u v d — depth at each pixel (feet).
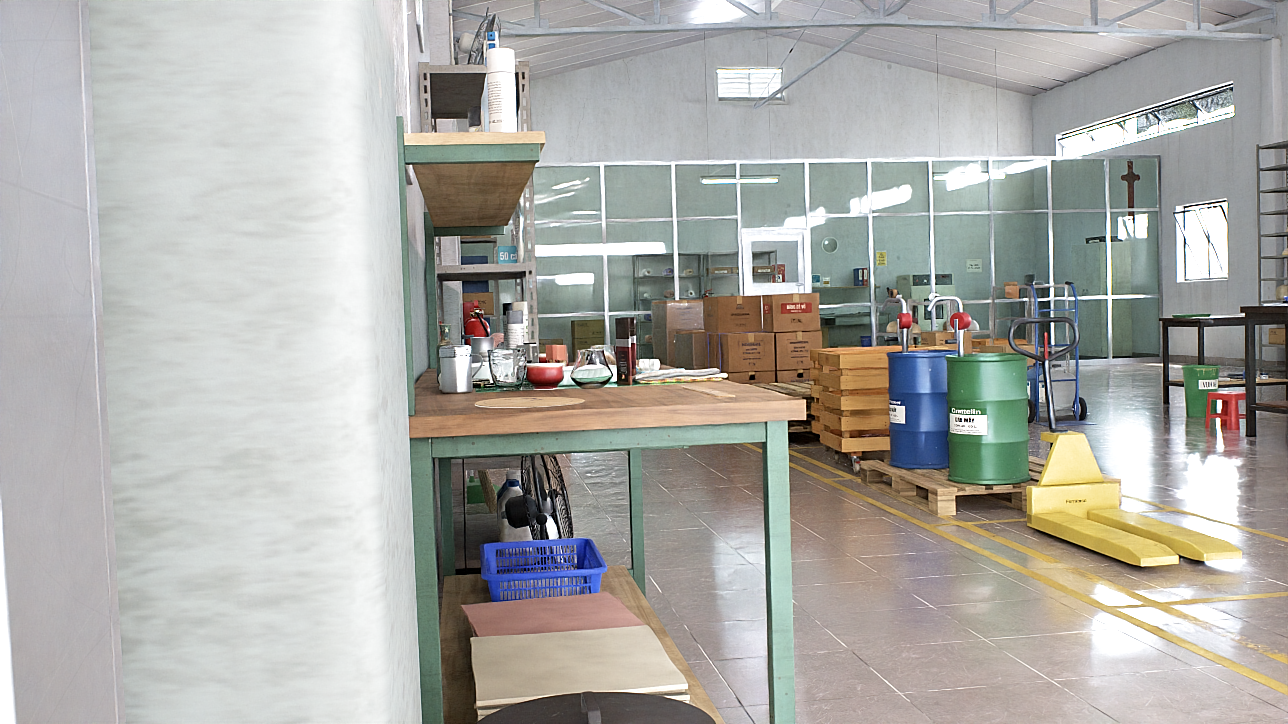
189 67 1.352
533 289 15.439
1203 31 49.835
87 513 0.682
